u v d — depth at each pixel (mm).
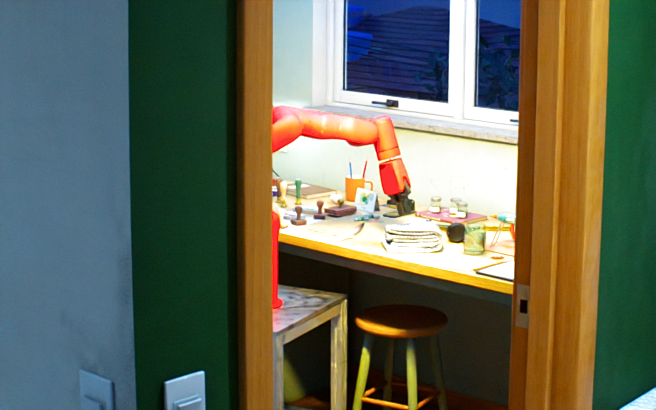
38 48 1941
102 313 1901
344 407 4619
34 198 1983
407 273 4343
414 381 4551
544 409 2751
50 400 2012
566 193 2691
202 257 1943
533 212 2727
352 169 5321
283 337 4196
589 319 2717
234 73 1956
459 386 5076
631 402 2905
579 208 2674
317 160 5438
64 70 1904
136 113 1828
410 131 5115
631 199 2821
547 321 2728
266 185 2005
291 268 5087
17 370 2063
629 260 2841
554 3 2649
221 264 1972
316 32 5405
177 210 1900
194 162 1915
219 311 1978
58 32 1906
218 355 1984
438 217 4836
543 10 2667
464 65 5039
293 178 5533
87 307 1923
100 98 1856
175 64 1872
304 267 5139
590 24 2620
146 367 1882
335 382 4598
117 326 1882
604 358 2808
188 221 1917
